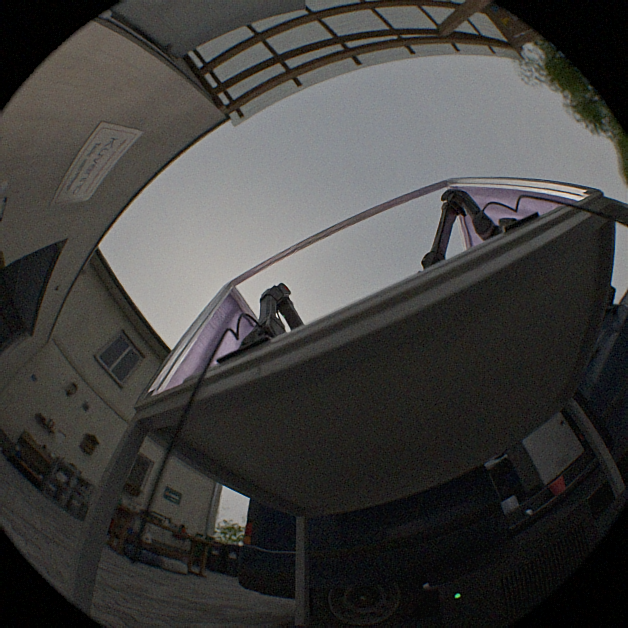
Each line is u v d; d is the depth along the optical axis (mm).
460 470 663
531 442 902
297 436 496
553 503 374
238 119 1535
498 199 699
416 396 434
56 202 782
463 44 642
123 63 283
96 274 4857
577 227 189
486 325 348
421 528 707
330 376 397
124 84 426
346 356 318
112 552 946
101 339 4514
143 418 422
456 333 356
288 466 586
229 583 1757
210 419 471
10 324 1871
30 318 1616
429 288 307
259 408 443
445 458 629
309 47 848
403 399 436
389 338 304
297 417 457
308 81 1290
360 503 771
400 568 566
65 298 2345
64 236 1216
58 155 478
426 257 641
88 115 432
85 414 3249
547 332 361
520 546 139
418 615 369
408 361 384
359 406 441
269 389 351
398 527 772
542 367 425
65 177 682
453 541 557
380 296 339
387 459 581
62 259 1480
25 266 1246
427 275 319
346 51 974
